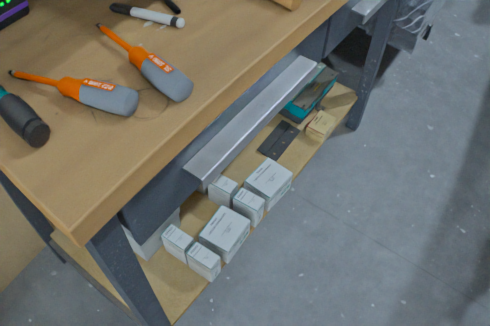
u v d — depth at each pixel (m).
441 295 1.212
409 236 1.347
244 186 1.185
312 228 1.363
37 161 0.384
